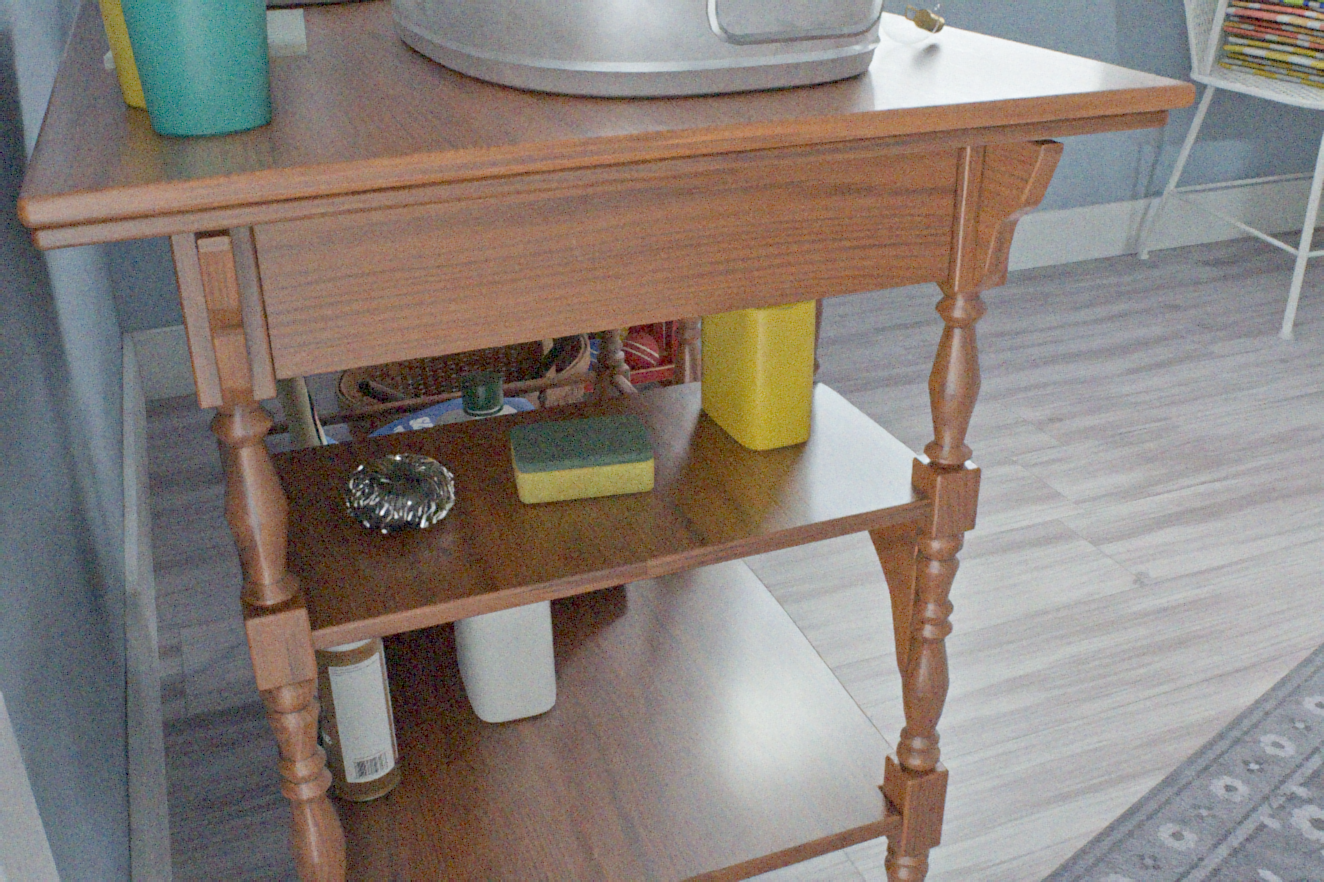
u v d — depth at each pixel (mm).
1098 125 690
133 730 1176
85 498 1197
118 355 1965
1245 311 2527
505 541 824
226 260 570
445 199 573
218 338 617
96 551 1208
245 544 695
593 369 1576
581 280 705
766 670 1161
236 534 693
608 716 1104
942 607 915
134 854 1030
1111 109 678
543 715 1106
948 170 765
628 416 920
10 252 982
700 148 599
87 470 1256
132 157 559
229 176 527
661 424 983
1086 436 2012
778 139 612
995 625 1537
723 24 640
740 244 733
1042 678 1439
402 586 776
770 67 662
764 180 722
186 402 2179
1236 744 1320
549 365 1680
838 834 970
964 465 870
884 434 962
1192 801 1243
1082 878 1154
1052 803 1252
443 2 718
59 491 1026
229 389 637
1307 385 2187
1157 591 1599
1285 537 1716
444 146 566
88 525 1182
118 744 1101
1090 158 2745
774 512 854
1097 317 2502
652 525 841
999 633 1522
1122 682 1429
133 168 540
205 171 532
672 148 594
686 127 596
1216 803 1240
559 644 1203
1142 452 1958
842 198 746
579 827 979
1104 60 2655
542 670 1086
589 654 1188
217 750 1341
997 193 754
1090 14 2595
